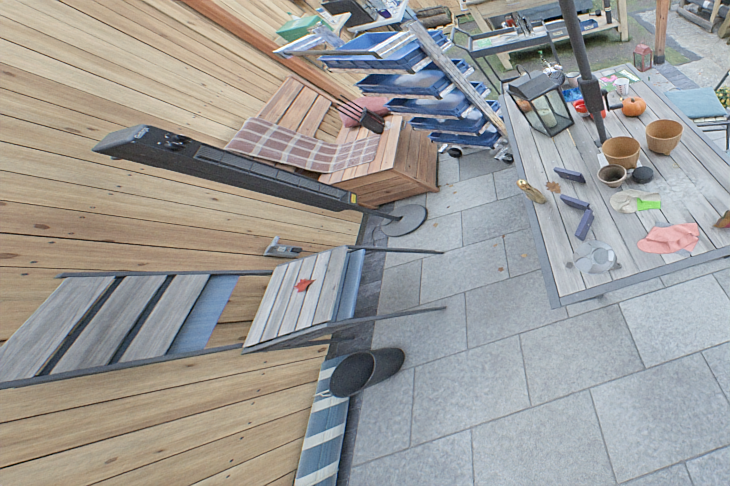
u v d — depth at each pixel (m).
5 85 0.869
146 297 0.869
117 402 0.801
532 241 1.643
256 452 0.997
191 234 1.097
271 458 1.023
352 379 1.204
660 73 2.685
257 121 1.468
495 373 1.229
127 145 0.832
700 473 0.956
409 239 1.769
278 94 1.674
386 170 1.627
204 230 1.137
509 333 1.329
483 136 1.937
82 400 0.758
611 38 3.329
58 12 1.042
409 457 1.082
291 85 1.790
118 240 0.931
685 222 0.843
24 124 0.868
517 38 1.987
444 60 1.302
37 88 0.921
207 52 1.462
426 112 1.553
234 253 1.197
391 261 1.679
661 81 2.586
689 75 2.592
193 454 0.877
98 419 0.766
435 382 1.236
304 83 1.878
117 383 0.815
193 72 1.361
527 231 1.694
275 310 1.028
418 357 1.312
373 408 1.202
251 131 1.420
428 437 1.114
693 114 1.513
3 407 0.668
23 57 0.924
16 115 0.863
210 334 0.936
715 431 1.019
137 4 1.276
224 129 1.371
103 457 0.749
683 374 1.141
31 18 0.976
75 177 0.911
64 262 0.825
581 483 0.977
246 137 1.383
